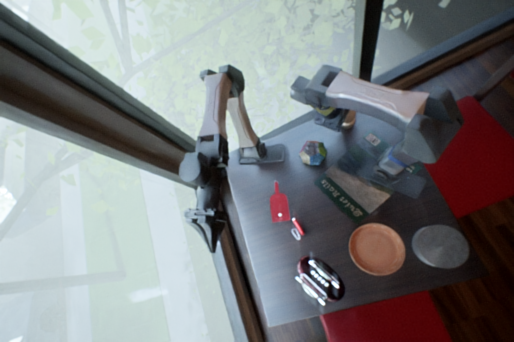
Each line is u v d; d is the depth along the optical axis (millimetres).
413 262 759
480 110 1012
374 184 849
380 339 945
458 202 963
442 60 1484
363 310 988
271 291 892
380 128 891
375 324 962
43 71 766
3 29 659
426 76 1560
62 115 929
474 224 1302
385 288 769
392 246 783
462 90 1476
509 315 1172
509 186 918
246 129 835
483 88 996
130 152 1206
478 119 1005
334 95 529
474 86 1458
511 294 1187
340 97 525
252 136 865
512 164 930
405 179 808
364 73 1354
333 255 846
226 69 652
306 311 834
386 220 813
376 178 841
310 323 1469
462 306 1241
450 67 1531
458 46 1422
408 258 766
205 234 600
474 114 1016
